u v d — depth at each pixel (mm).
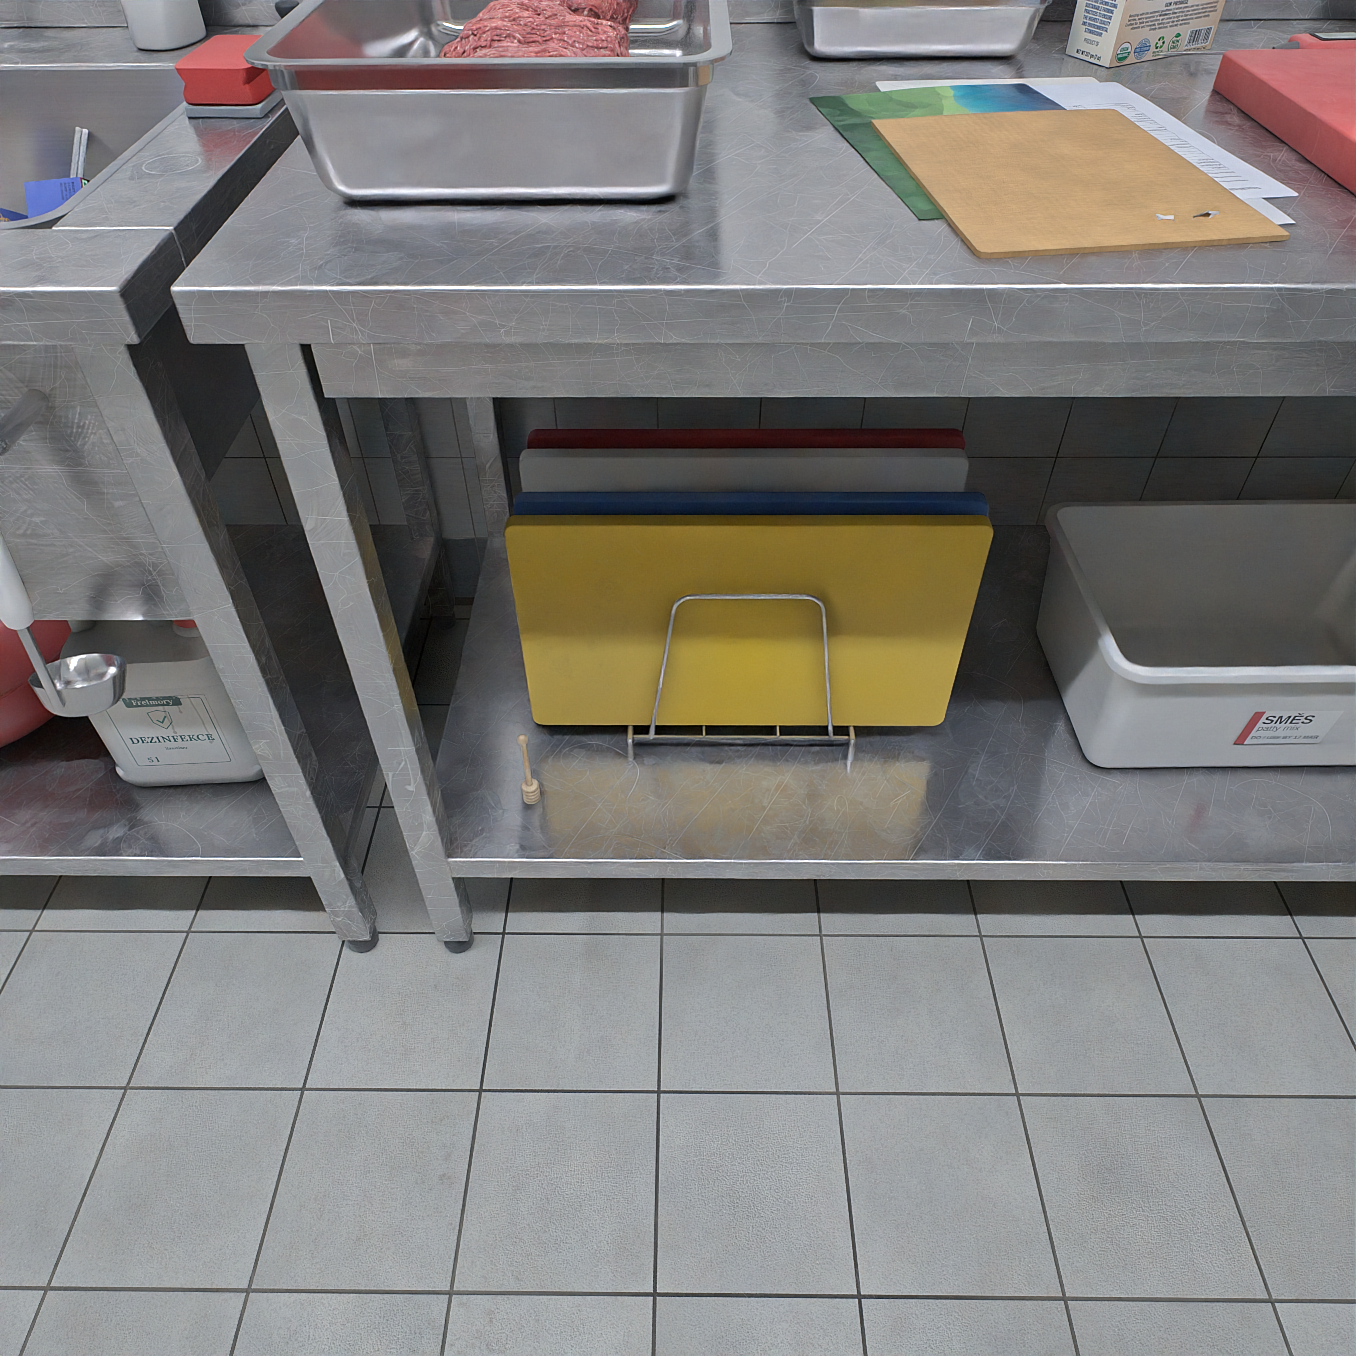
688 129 697
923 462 1116
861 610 1103
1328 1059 1175
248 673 926
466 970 1264
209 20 1126
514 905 1330
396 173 718
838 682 1181
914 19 973
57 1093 1157
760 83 958
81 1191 1082
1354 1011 1216
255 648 915
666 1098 1148
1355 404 1480
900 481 1133
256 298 651
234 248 689
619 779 1222
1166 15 978
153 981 1256
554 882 1355
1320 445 1529
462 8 1056
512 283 646
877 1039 1196
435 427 1523
